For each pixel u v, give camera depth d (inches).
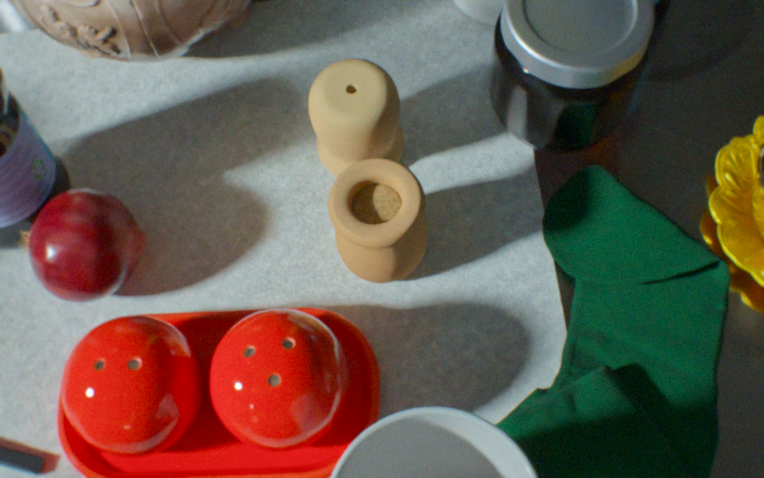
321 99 22.76
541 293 23.16
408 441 19.64
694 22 25.81
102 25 23.02
